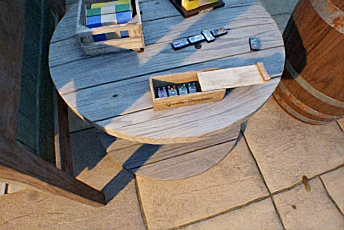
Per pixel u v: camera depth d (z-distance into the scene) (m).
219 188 1.006
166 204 0.970
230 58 0.655
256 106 0.576
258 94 0.594
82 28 0.568
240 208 0.966
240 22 0.735
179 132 0.537
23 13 0.618
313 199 0.980
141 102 0.577
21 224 0.911
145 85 0.604
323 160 1.071
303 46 0.843
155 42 0.682
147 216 0.945
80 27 0.570
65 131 0.755
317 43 0.773
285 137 1.131
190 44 0.672
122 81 0.609
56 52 0.660
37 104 0.863
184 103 0.559
